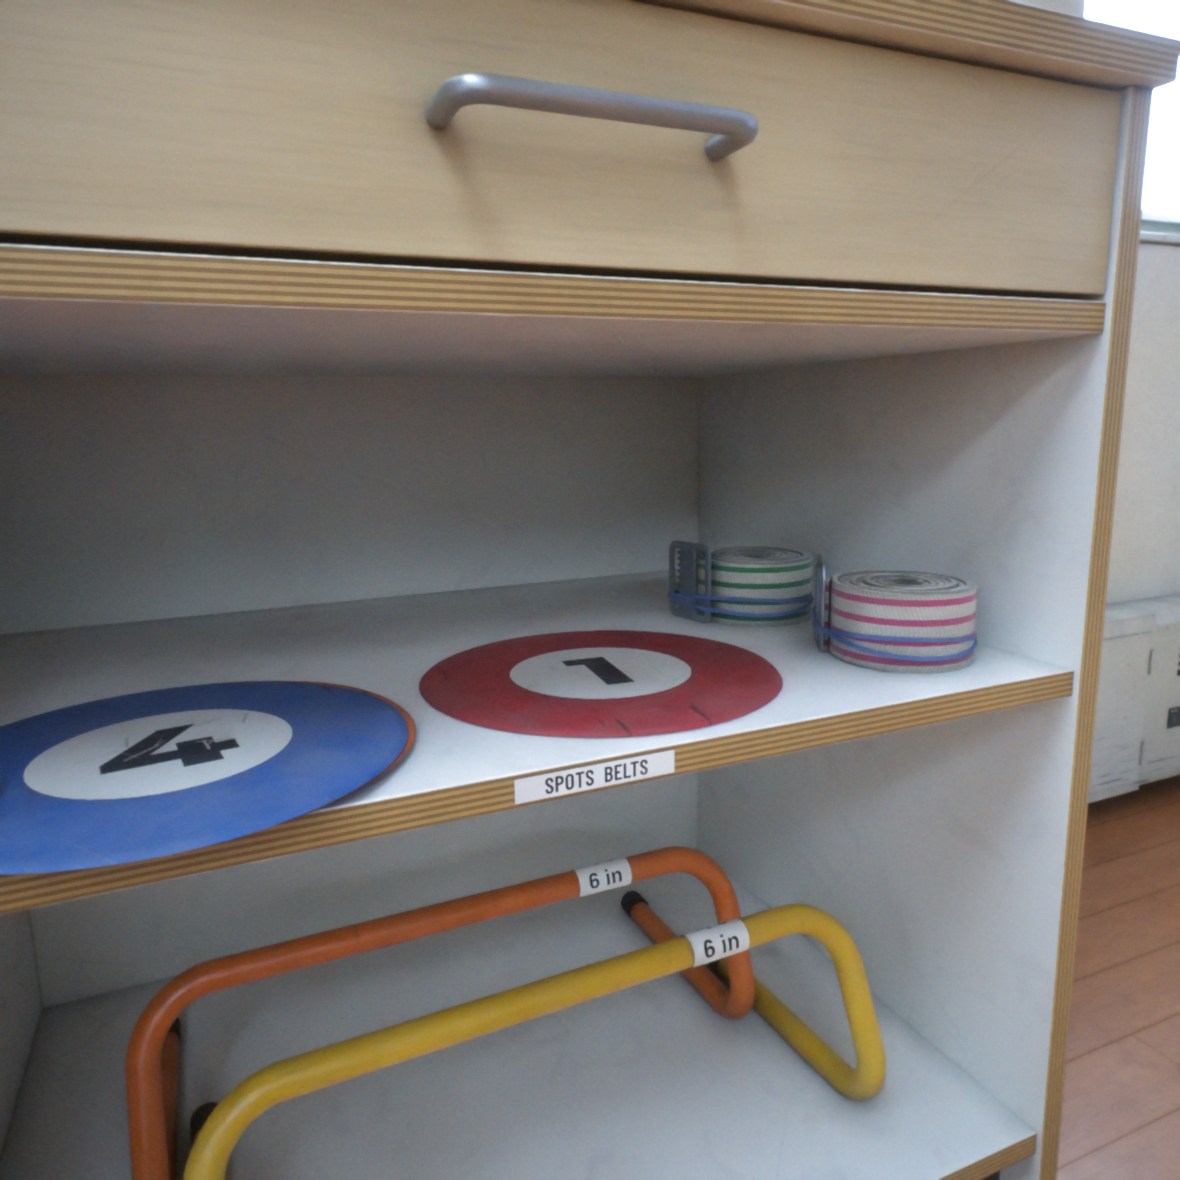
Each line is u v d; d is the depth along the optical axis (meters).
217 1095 0.660
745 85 0.396
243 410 0.753
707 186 0.396
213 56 0.311
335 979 0.794
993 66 0.457
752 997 0.700
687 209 0.394
